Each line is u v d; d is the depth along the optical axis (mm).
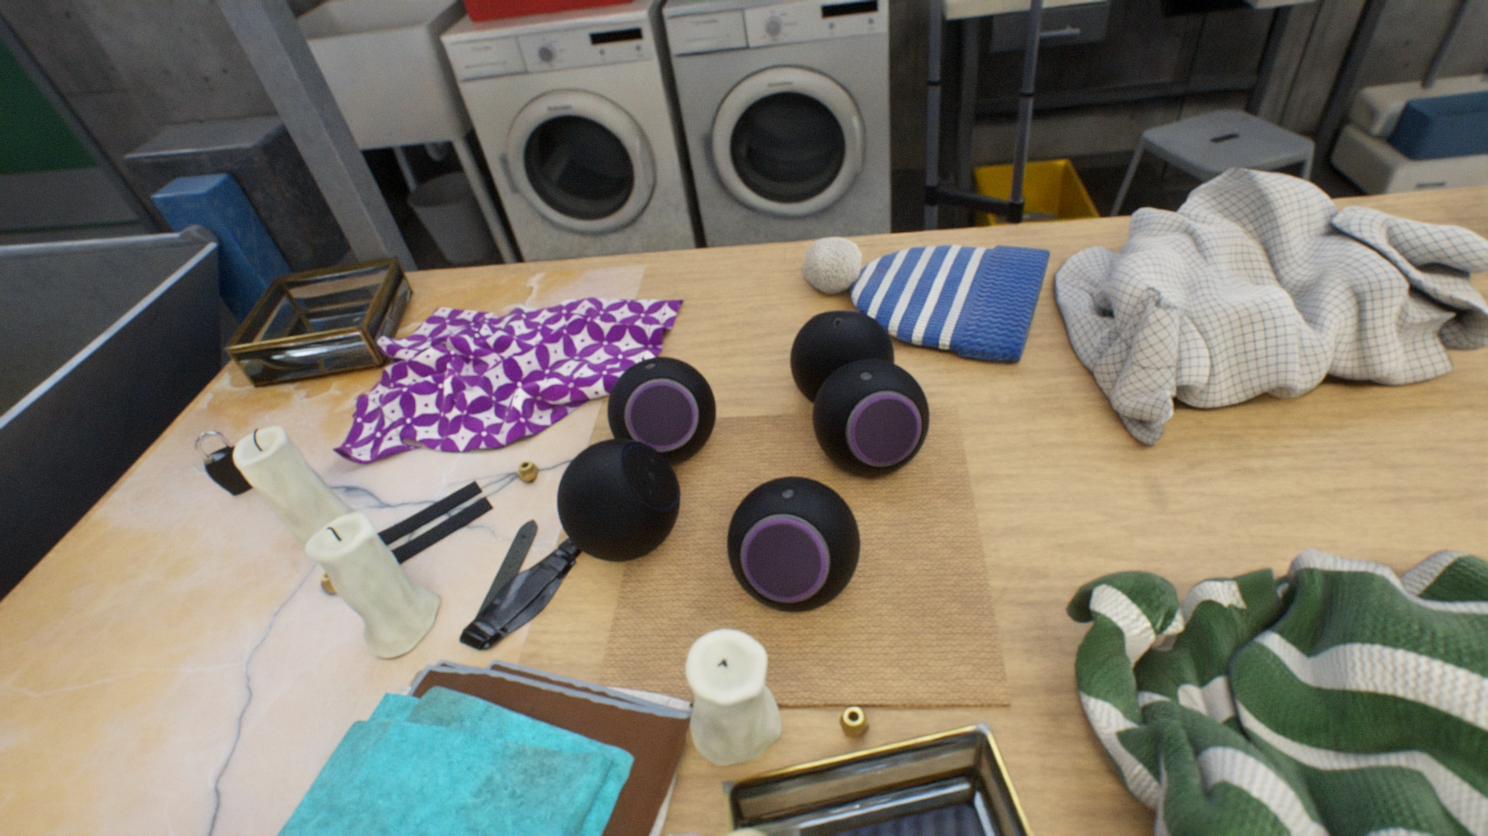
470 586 639
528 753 495
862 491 656
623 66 2161
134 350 907
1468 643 403
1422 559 547
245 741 560
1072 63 2707
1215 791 366
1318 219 698
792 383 781
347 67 2300
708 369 816
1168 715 437
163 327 948
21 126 3328
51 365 1168
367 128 2436
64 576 710
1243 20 2581
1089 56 2687
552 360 846
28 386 1202
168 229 3447
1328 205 714
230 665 611
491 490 721
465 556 664
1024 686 515
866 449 623
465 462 755
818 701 522
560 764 487
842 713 518
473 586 639
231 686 597
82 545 737
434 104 2365
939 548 602
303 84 929
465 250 2880
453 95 2384
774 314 875
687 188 2459
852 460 631
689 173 2501
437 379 818
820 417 639
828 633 560
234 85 2517
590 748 496
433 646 599
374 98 2363
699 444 689
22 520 831
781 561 536
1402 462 611
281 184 1042
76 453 876
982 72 2749
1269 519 587
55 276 1054
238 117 2590
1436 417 641
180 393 1053
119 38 2447
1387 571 456
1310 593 460
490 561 656
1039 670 522
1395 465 610
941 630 549
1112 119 2826
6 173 3487
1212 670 465
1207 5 2262
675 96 2350
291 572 676
